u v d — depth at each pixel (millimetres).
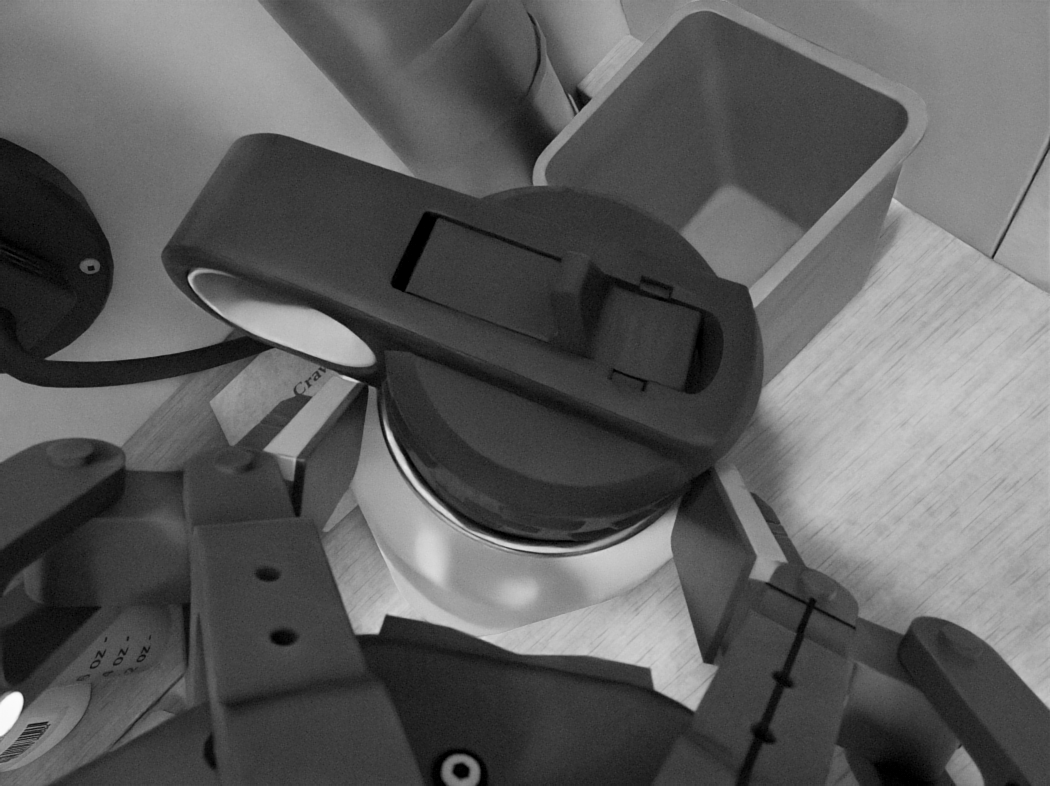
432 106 314
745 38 294
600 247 116
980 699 81
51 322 314
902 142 247
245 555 68
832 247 277
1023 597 303
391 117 322
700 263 125
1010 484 318
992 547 313
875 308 364
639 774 62
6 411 393
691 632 352
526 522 111
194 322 429
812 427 358
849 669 73
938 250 360
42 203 300
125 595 89
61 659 83
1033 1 227
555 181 316
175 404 449
